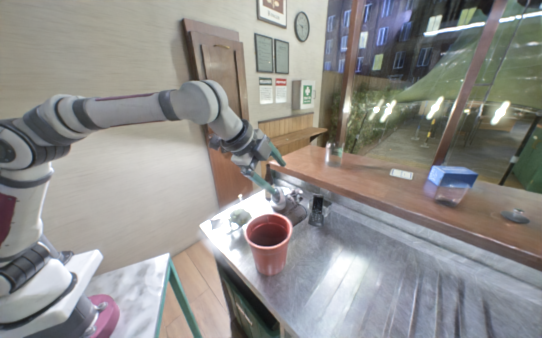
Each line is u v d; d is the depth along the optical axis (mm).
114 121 246
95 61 1011
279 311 497
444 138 1888
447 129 1850
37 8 835
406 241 699
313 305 509
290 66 2199
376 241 716
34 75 877
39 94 902
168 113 247
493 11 1440
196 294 1380
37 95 899
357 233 762
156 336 482
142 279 608
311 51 2425
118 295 561
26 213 295
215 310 1276
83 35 955
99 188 1171
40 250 366
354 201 817
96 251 503
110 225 1270
